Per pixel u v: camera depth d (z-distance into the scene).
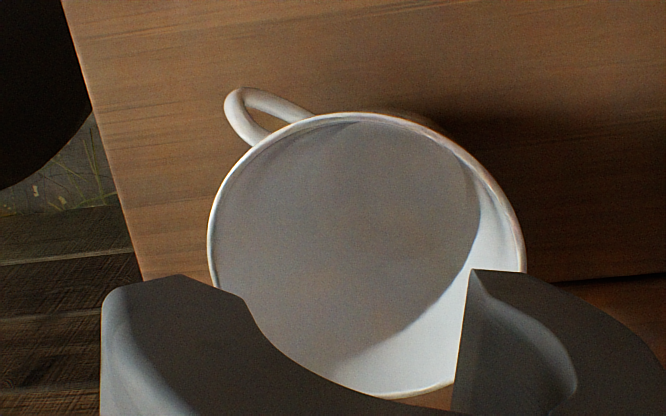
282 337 0.388
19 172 1.086
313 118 0.347
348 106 0.413
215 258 0.372
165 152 0.433
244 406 0.189
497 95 0.402
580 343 0.218
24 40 0.981
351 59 0.406
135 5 0.412
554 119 0.402
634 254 0.417
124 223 1.422
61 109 1.044
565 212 0.415
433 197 0.413
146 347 0.208
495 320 0.241
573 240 0.419
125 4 0.412
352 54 0.405
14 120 1.013
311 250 0.412
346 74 0.409
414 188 0.414
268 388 0.194
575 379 0.205
